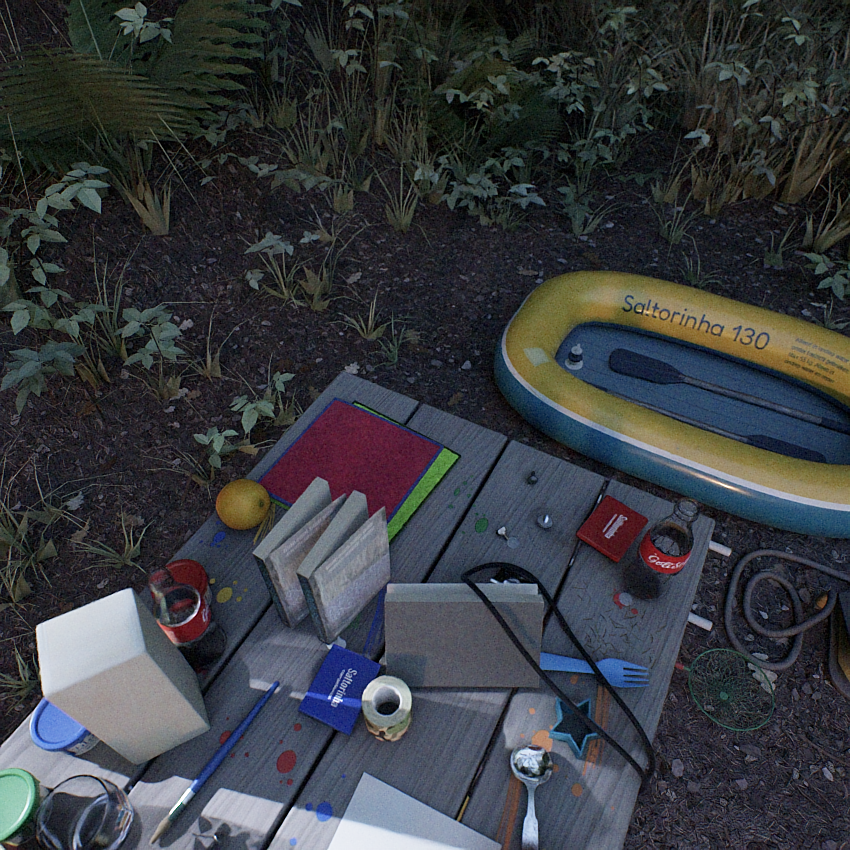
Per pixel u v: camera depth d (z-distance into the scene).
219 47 1.737
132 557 1.621
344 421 0.937
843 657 1.390
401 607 0.653
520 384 1.817
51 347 1.507
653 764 0.646
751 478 1.570
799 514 1.550
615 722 0.666
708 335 2.008
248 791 0.625
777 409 1.916
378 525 0.663
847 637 1.379
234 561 0.793
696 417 1.919
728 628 1.476
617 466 1.723
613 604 0.753
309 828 0.605
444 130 2.813
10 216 1.660
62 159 1.651
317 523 0.651
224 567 0.787
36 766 0.641
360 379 1.004
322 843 0.597
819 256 2.254
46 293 1.615
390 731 0.627
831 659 1.432
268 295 2.175
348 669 0.687
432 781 0.631
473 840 0.596
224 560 0.794
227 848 0.594
